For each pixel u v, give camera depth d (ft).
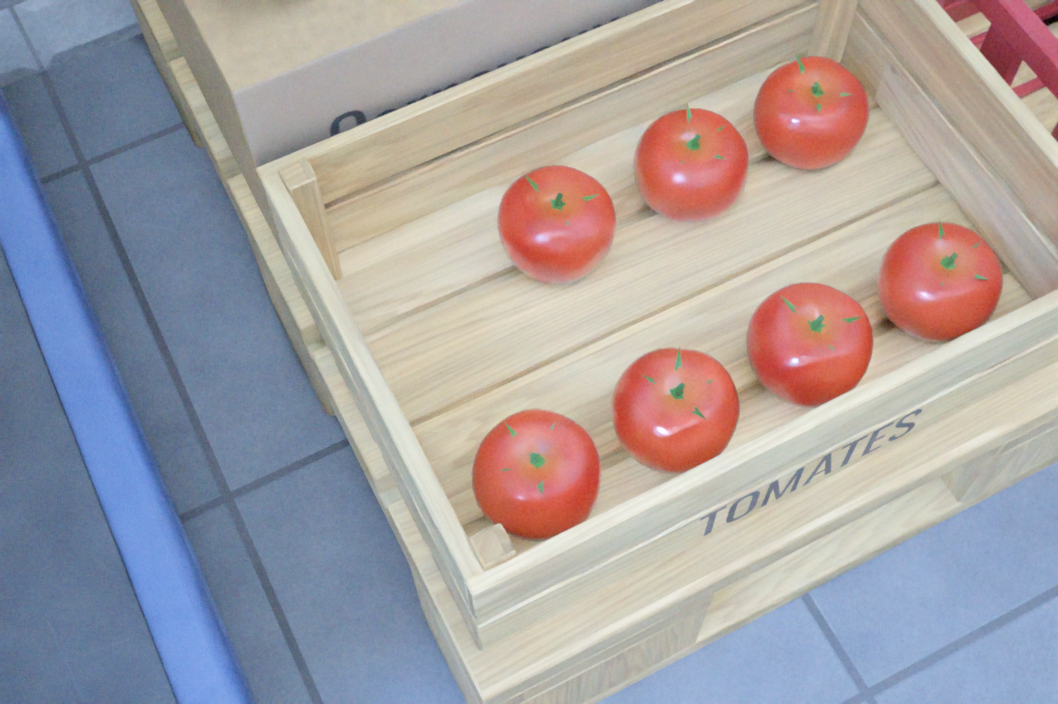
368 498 2.918
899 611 2.786
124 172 3.325
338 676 2.740
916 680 2.720
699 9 2.521
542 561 1.994
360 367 2.144
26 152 2.645
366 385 2.131
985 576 2.818
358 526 2.888
